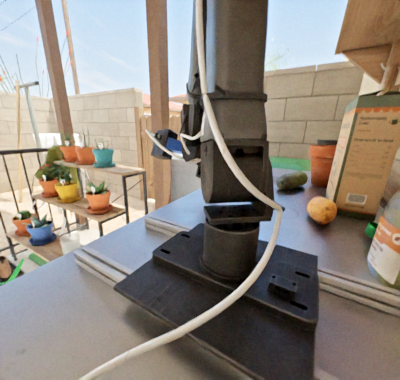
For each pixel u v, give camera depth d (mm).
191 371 161
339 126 1716
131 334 189
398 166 571
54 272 269
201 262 227
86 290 240
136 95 2757
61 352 173
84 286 246
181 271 230
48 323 199
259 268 166
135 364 165
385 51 736
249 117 185
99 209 1347
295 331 167
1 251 1633
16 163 3494
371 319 208
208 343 156
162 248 264
